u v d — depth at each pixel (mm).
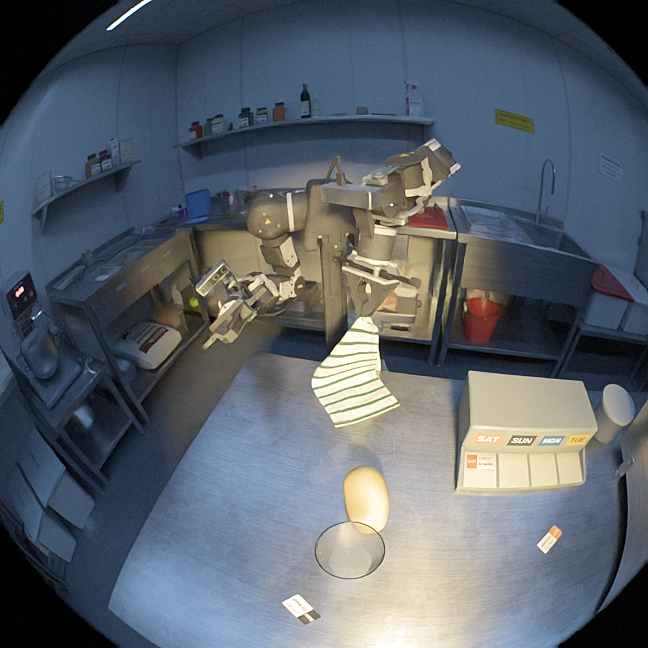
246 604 253
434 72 1373
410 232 1473
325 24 1271
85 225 1399
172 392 1793
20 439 816
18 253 845
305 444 502
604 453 378
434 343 1843
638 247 1438
